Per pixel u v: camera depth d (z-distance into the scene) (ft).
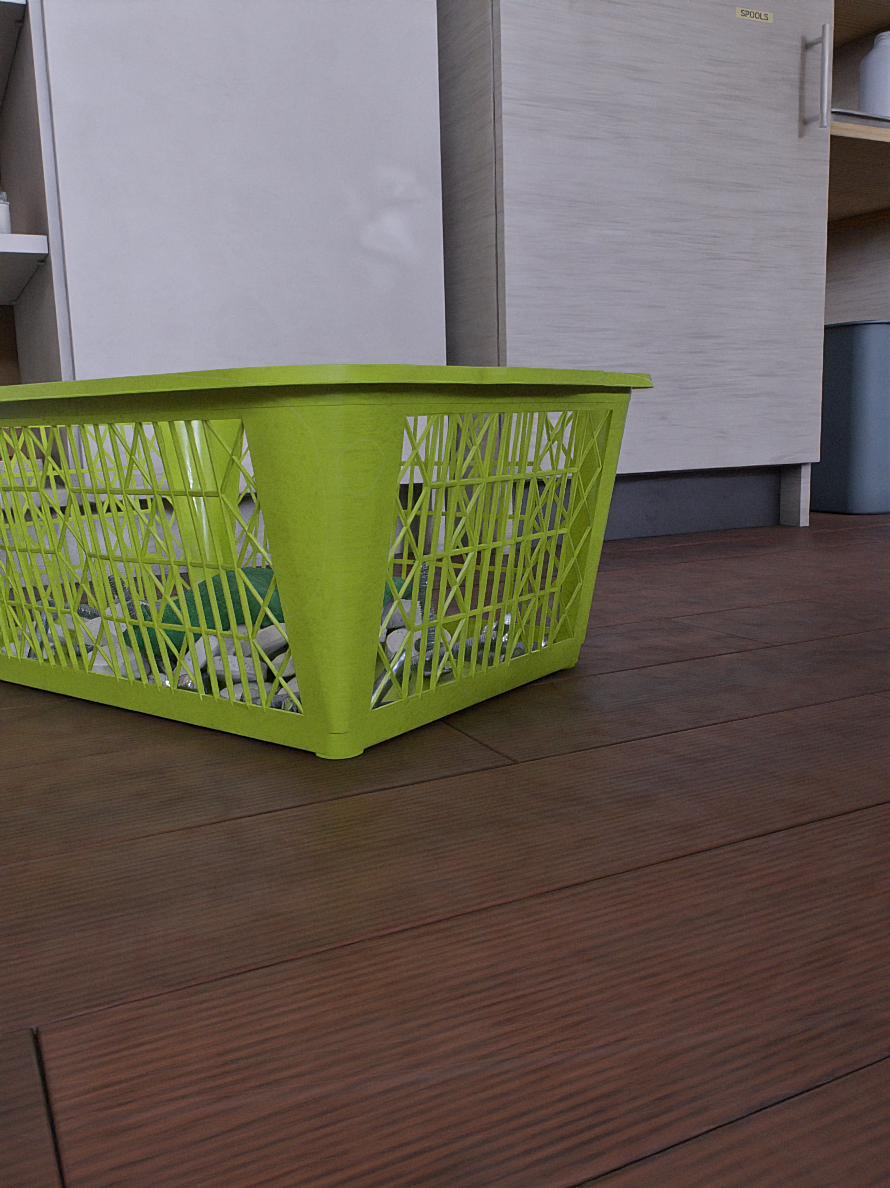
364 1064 0.915
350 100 3.828
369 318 3.977
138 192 3.546
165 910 1.217
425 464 2.644
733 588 3.312
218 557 1.740
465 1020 0.978
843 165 5.301
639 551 4.265
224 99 3.629
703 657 2.398
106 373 3.581
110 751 1.827
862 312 6.772
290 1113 0.853
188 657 2.021
